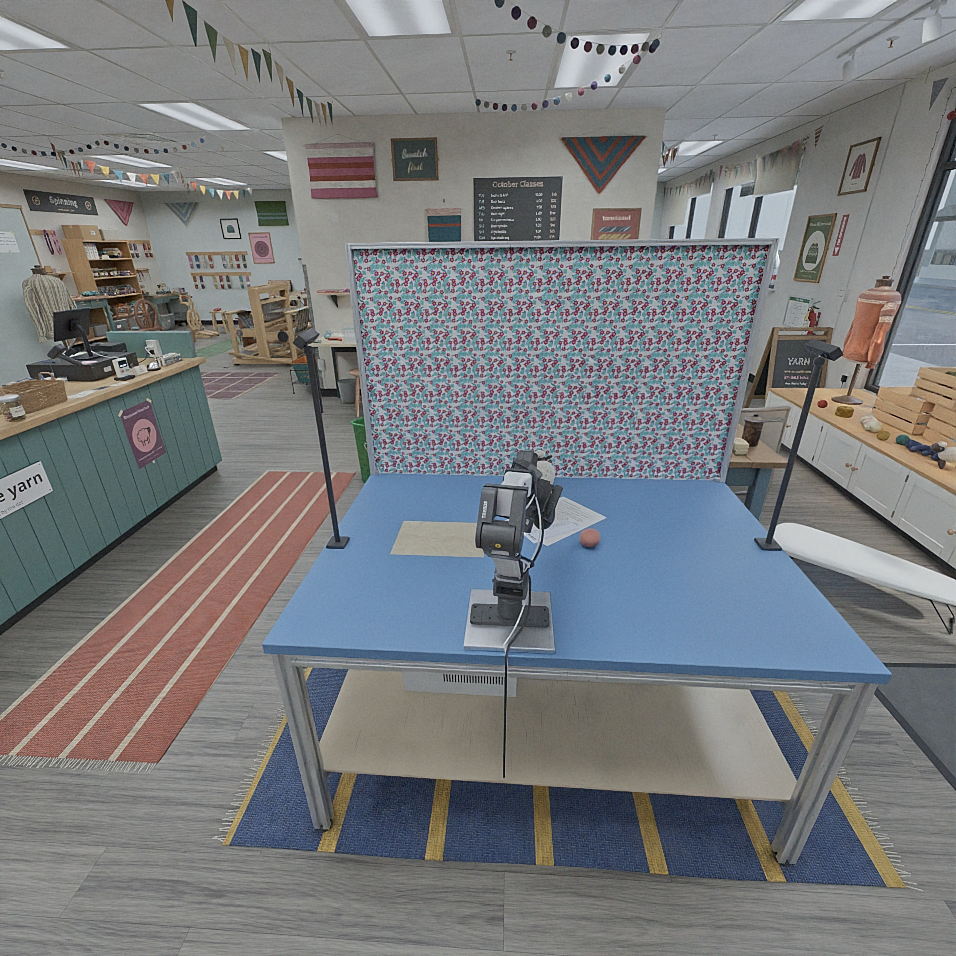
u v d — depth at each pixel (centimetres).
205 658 221.2
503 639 119.6
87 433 278.3
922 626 235.5
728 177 728.7
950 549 267.4
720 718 163.8
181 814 160.6
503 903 137.9
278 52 327.9
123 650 226.1
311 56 336.5
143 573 280.7
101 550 294.6
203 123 509.5
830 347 127.9
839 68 371.2
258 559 291.3
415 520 175.2
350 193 513.2
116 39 305.7
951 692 200.1
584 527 169.6
